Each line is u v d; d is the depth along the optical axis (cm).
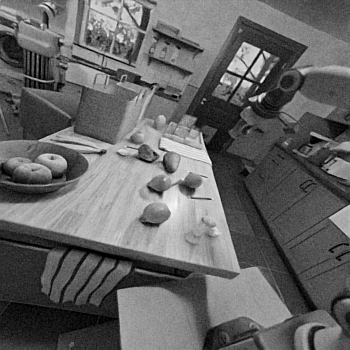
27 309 89.0
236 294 58.3
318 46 293.5
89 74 276.9
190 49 303.1
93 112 77.8
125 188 61.3
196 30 288.8
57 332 85.7
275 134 380.2
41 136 162.9
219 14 277.1
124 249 42.7
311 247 154.2
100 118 79.2
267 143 392.7
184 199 67.2
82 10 294.4
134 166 75.7
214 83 330.7
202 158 108.5
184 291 53.6
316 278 141.1
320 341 30.1
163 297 50.3
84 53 313.8
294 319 36.5
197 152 115.3
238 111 357.3
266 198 231.1
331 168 183.8
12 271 66.4
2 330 81.2
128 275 48.8
